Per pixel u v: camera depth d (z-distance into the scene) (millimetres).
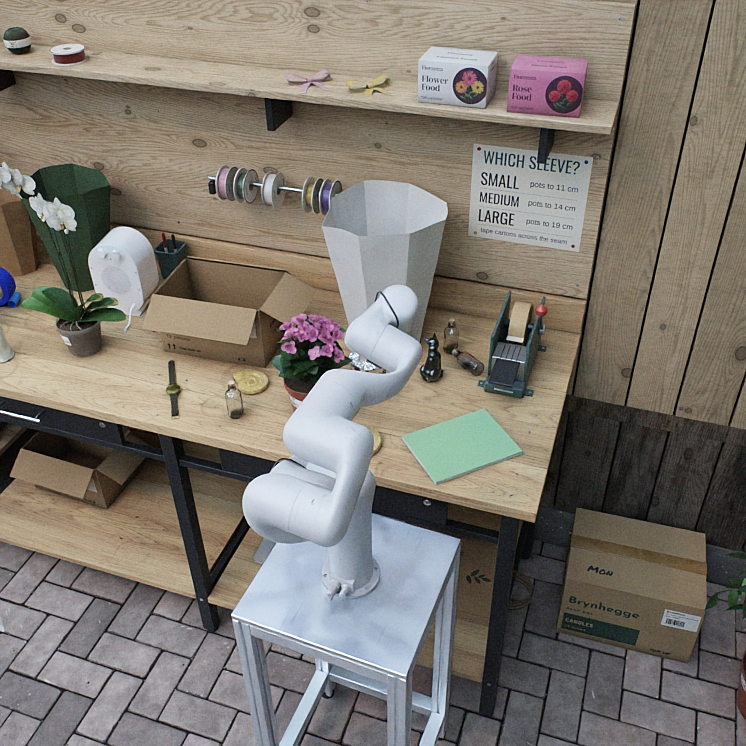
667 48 1831
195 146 2370
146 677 2477
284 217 2412
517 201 2141
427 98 1918
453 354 2221
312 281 2487
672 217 2051
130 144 2442
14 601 2703
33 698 2425
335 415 1309
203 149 2367
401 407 2049
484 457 1888
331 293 2474
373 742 2303
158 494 2823
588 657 2504
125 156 2473
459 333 2298
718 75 1830
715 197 1987
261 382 2111
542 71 1797
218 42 2158
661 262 2129
